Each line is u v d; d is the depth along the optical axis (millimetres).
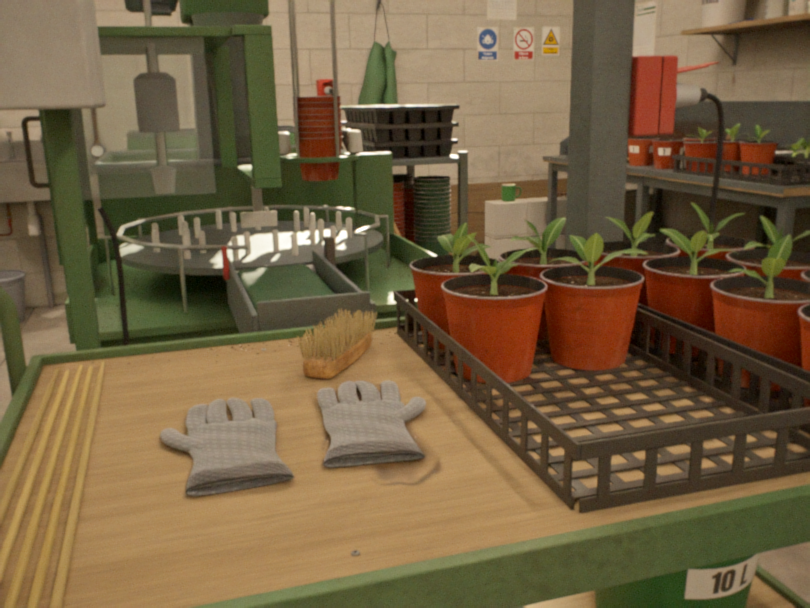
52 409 947
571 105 1448
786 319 927
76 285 1367
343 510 714
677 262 1183
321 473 785
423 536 669
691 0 4084
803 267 1093
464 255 1161
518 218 4295
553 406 942
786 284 1032
